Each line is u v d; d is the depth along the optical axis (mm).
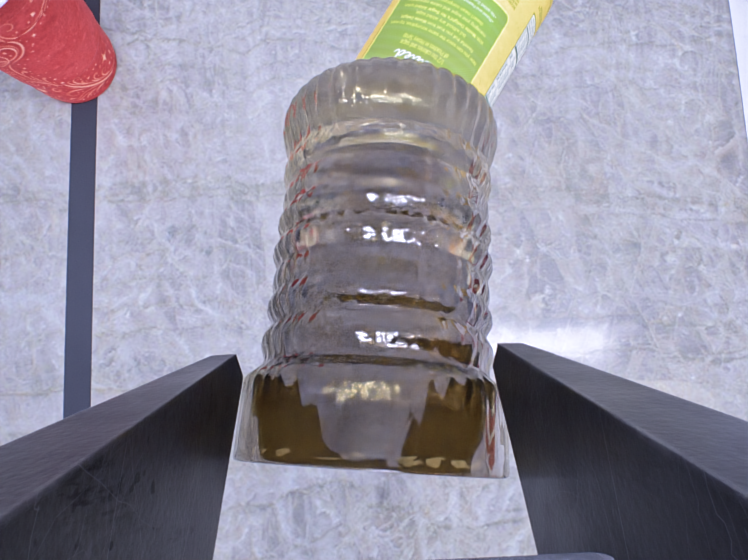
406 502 300
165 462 87
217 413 118
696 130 325
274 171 319
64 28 259
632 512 68
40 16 240
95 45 290
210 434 112
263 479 300
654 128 325
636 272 315
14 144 319
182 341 308
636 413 73
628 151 323
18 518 51
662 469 60
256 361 307
